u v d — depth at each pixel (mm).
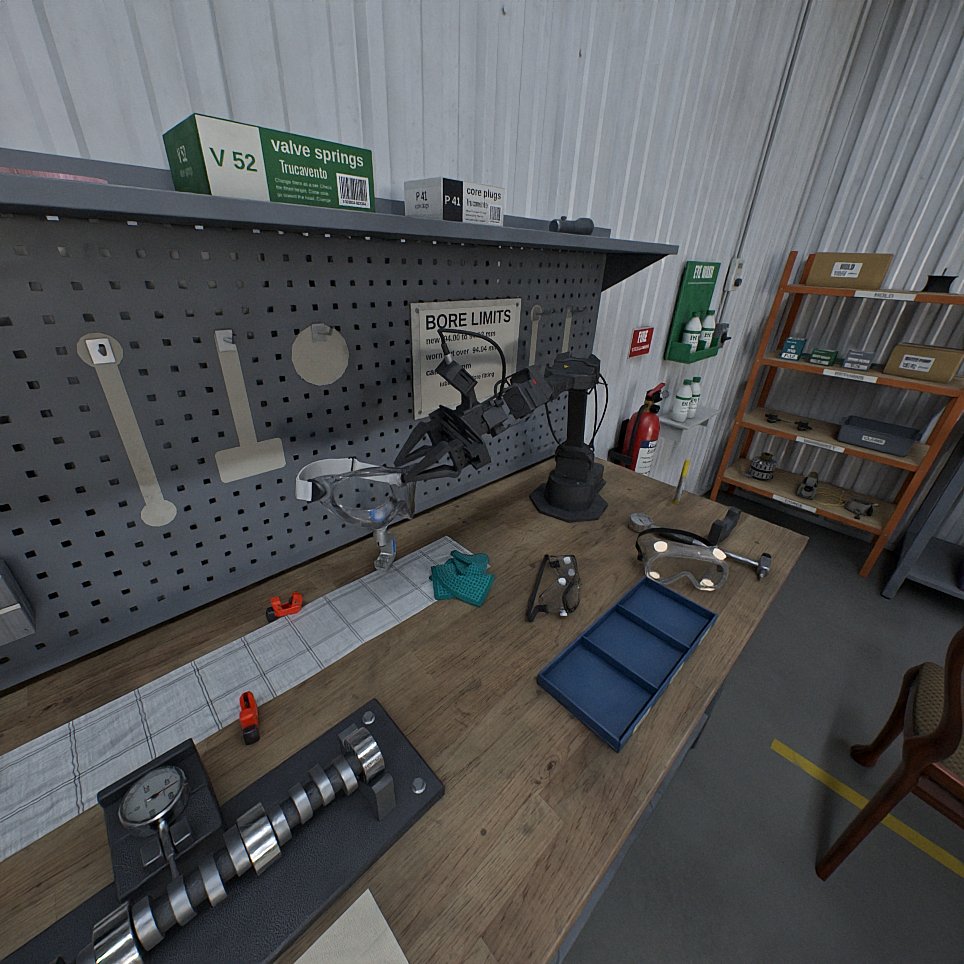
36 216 493
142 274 573
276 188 488
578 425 1058
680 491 1211
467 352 1016
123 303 570
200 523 738
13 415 536
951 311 2181
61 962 354
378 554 975
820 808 1350
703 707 668
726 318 2264
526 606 847
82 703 636
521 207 1047
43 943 407
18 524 576
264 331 701
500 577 920
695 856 1229
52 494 589
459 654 739
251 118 635
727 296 2084
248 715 586
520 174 1010
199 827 452
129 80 535
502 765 580
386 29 714
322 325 760
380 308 828
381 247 787
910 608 2174
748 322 2548
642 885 1167
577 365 915
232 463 739
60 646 659
